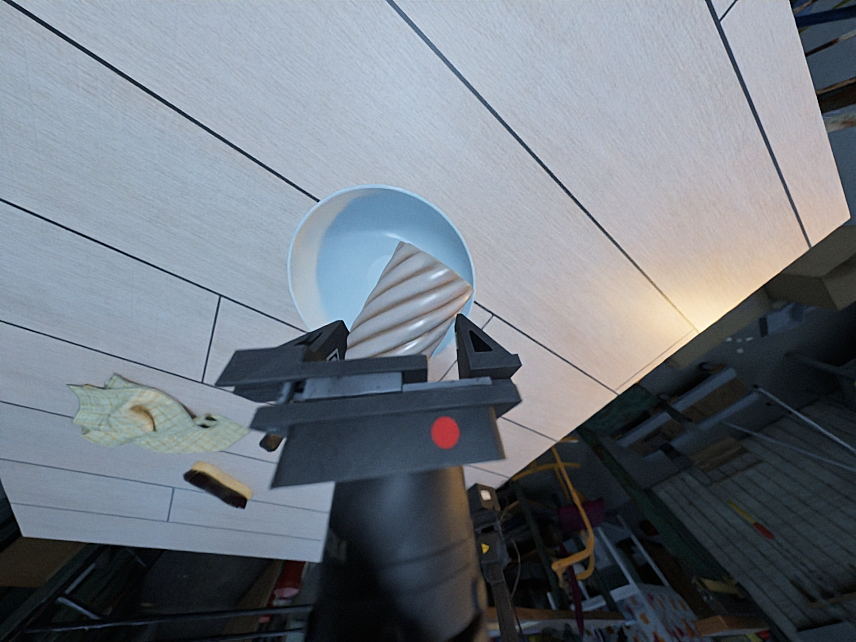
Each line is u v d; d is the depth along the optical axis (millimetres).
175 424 426
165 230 282
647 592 1913
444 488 67
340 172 270
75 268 294
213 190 267
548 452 1947
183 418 423
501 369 113
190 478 483
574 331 422
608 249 349
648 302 405
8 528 1310
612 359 468
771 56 254
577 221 324
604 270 366
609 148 283
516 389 78
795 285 1121
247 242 298
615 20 229
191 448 462
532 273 357
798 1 529
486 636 55
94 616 964
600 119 268
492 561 495
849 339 1582
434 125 256
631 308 408
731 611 731
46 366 358
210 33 209
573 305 393
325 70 227
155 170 253
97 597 1882
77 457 464
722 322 1308
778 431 1993
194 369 386
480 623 56
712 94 266
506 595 424
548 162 285
